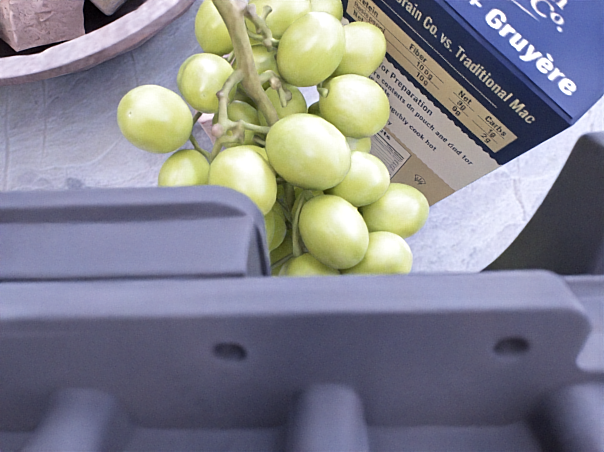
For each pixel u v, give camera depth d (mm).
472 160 191
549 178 341
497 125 160
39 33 281
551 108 134
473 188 342
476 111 163
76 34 306
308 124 110
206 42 151
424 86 177
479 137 174
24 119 356
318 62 124
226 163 113
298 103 142
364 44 140
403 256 125
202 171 127
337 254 116
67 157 351
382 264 124
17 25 264
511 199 340
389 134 238
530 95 136
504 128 158
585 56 134
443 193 243
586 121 347
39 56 250
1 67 249
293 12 136
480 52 139
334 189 127
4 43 321
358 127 135
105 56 254
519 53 134
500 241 336
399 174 273
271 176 115
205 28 148
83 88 358
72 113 356
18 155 352
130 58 361
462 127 178
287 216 183
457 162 203
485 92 151
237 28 111
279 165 113
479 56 141
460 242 336
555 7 137
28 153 352
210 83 125
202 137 351
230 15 108
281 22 137
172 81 358
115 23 250
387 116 139
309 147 108
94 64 271
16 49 274
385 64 188
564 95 132
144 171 348
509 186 341
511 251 66
